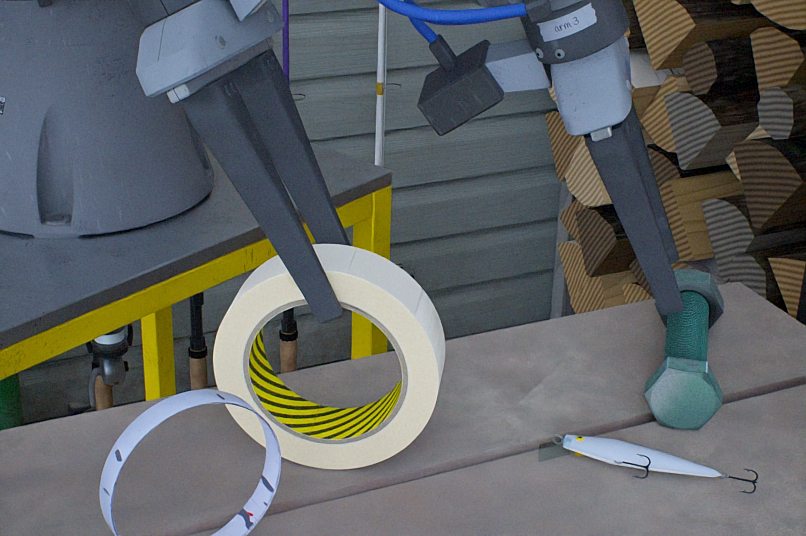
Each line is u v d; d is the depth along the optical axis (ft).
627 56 2.361
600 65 2.205
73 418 2.346
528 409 2.417
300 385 2.469
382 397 2.440
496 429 2.355
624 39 2.400
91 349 6.296
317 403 2.415
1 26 3.609
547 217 7.735
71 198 3.759
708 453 2.308
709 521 2.132
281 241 2.031
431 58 6.980
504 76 2.314
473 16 2.086
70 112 3.669
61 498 2.135
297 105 6.765
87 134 3.692
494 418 2.387
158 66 1.874
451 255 7.558
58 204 3.780
